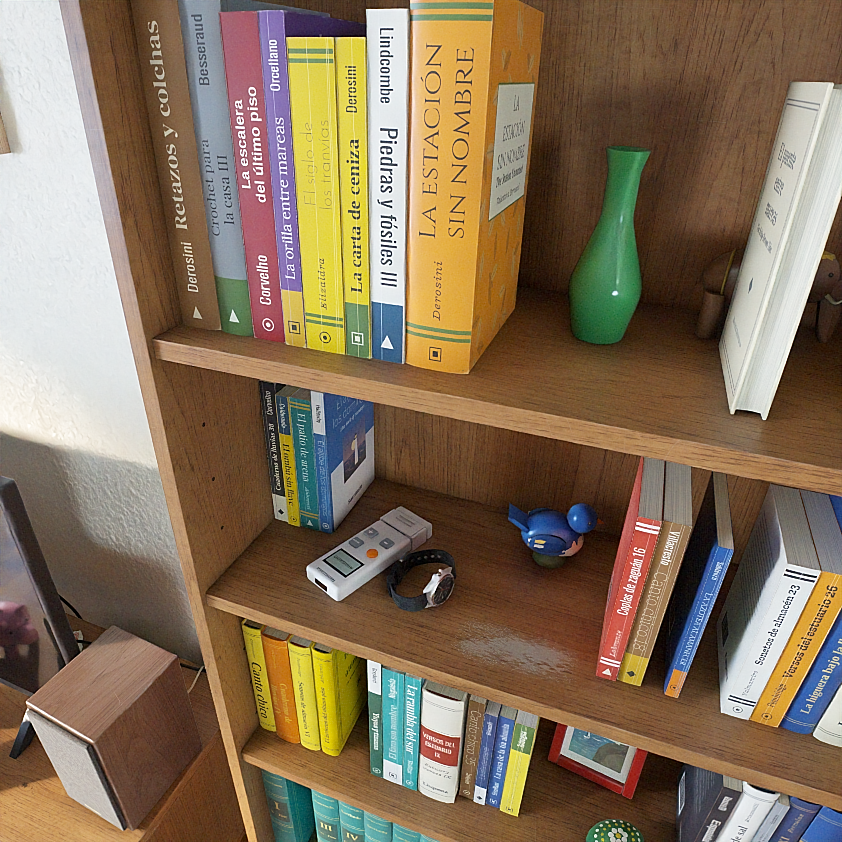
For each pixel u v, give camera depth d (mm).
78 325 957
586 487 732
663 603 508
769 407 401
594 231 483
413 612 634
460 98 368
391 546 690
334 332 477
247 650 750
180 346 496
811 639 472
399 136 392
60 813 949
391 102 384
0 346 1051
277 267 470
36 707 850
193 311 519
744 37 483
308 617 625
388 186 410
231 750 788
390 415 785
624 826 695
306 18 402
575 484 736
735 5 476
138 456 1054
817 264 353
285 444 691
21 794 972
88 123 421
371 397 452
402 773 749
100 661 921
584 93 543
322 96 395
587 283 485
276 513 755
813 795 482
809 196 343
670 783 769
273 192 439
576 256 612
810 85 353
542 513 685
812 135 329
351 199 422
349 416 717
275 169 430
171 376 537
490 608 641
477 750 697
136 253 471
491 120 384
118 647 945
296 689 746
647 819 730
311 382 466
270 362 471
